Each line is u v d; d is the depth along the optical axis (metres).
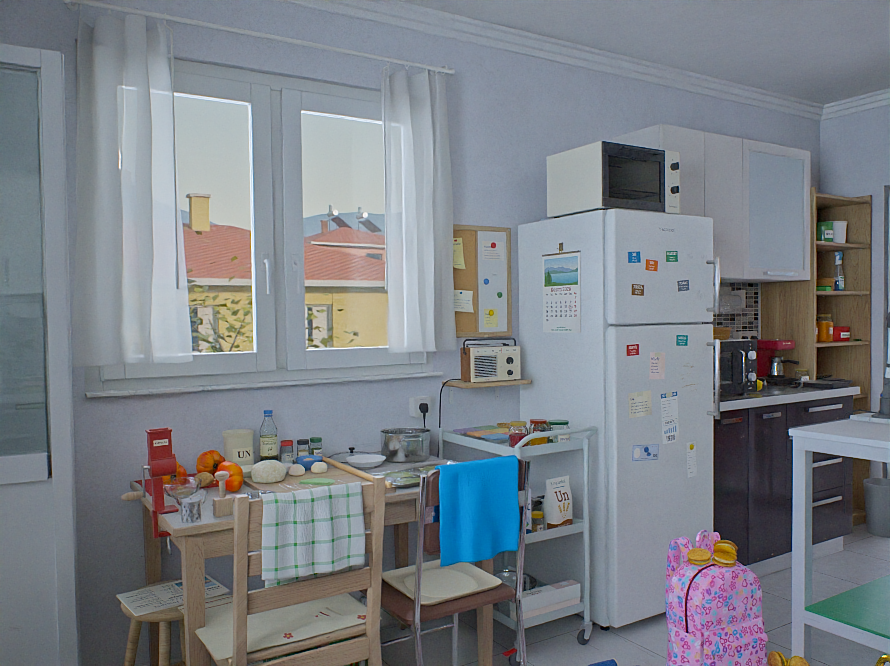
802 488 2.647
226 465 2.354
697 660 2.480
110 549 2.543
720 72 3.965
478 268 3.320
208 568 2.721
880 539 4.178
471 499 2.130
